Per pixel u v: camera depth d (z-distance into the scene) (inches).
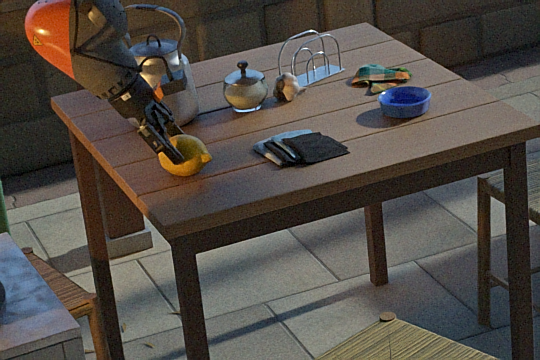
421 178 110.81
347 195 108.85
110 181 153.68
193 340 107.52
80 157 128.42
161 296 147.59
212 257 154.05
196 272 105.75
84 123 121.51
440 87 120.48
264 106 120.75
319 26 186.71
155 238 159.45
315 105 119.79
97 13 102.42
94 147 116.84
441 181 111.58
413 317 138.76
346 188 107.19
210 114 120.40
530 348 119.72
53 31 102.83
